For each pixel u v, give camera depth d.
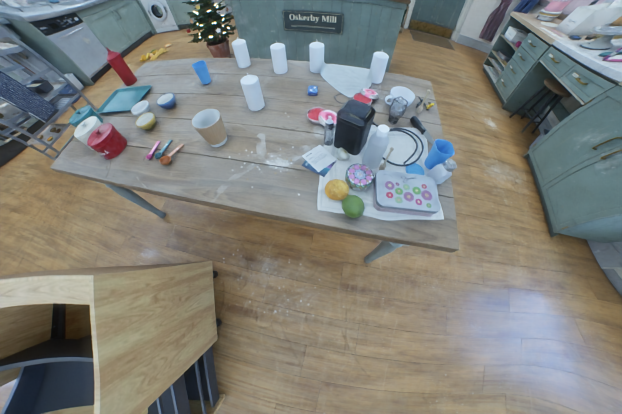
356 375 1.010
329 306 1.185
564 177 1.209
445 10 2.588
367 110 0.574
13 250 1.304
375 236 0.574
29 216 1.461
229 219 1.445
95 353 0.372
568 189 1.169
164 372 0.582
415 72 2.339
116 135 0.685
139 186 0.645
